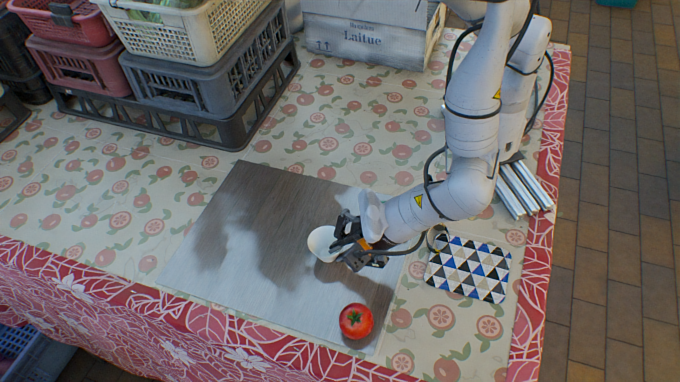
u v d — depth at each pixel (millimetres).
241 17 1092
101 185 1136
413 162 1125
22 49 1264
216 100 1078
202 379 1097
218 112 1105
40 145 1242
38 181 1157
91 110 1324
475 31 701
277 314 893
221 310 907
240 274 954
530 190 1039
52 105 1350
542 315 863
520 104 952
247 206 1066
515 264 934
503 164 1074
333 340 855
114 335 1157
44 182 1154
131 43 1061
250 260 974
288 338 862
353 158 1145
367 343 847
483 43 542
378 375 810
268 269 958
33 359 1574
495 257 943
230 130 1139
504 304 881
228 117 1123
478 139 619
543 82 1289
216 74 1042
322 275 942
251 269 960
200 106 1111
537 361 810
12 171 1185
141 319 969
